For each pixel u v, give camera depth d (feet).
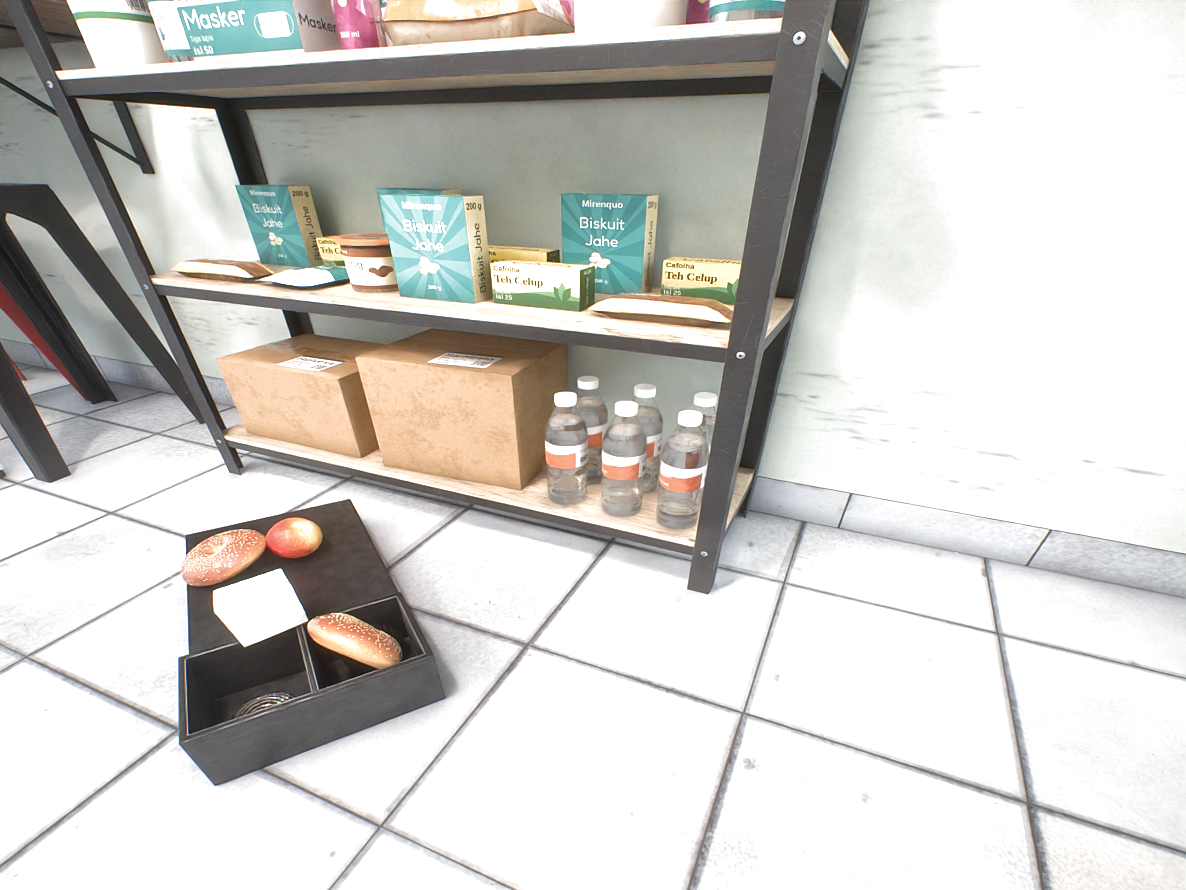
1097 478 2.908
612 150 2.880
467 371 2.975
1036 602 3.043
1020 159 2.323
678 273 2.811
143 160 4.052
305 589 2.757
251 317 4.603
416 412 3.257
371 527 3.626
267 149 3.640
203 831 1.978
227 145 3.596
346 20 2.222
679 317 2.416
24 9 2.578
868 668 2.637
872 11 2.238
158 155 4.003
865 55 2.319
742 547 3.463
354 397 3.510
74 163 4.357
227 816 2.023
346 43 2.271
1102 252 2.394
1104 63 2.087
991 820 2.028
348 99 3.214
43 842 1.942
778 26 1.647
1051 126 2.234
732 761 2.221
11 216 5.022
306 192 3.494
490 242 3.426
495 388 2.980
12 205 3.702
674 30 1.743
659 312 2.437
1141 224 2.299
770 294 2.085
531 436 3.300
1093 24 2.044
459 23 2.037
